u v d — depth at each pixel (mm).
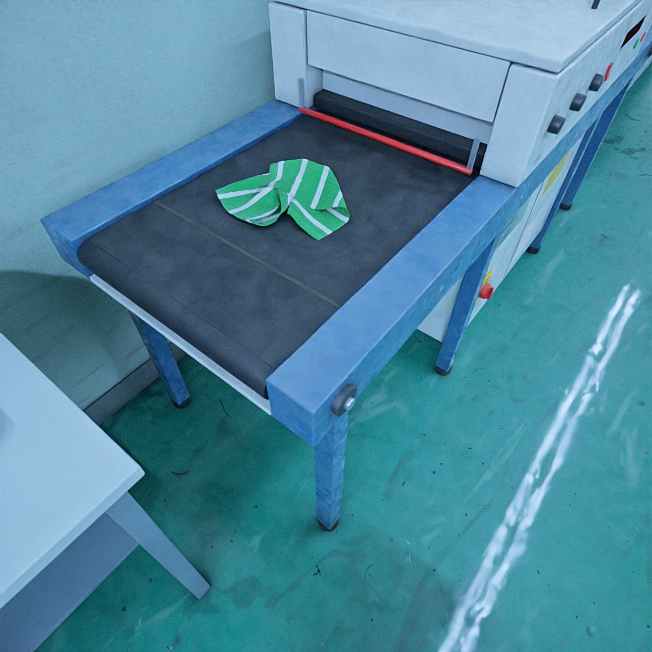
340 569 1275
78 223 942
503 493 1415
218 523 1353
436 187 1056
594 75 1116
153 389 1655
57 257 1155
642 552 1307
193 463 1473
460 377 1696
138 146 1187
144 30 1059
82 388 1429
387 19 996
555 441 1530
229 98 1346
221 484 1429
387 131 1189
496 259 1487
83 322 1313
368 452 1501
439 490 1420
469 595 1235
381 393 1649
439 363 1670
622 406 1619
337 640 1168
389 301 802
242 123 1230
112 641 1164
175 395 1531
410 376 1697
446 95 1014
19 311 1143
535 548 1313
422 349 1780
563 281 2033
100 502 606
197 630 1180
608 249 2177
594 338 1821
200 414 1589
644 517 1370
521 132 952
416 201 1020
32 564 557
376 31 1026
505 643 1165
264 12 1300
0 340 782
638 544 1321
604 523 1359
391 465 1472
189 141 1306
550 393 1652
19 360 754
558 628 1187
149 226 956
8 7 844
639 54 1577
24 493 612
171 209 995
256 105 1443
